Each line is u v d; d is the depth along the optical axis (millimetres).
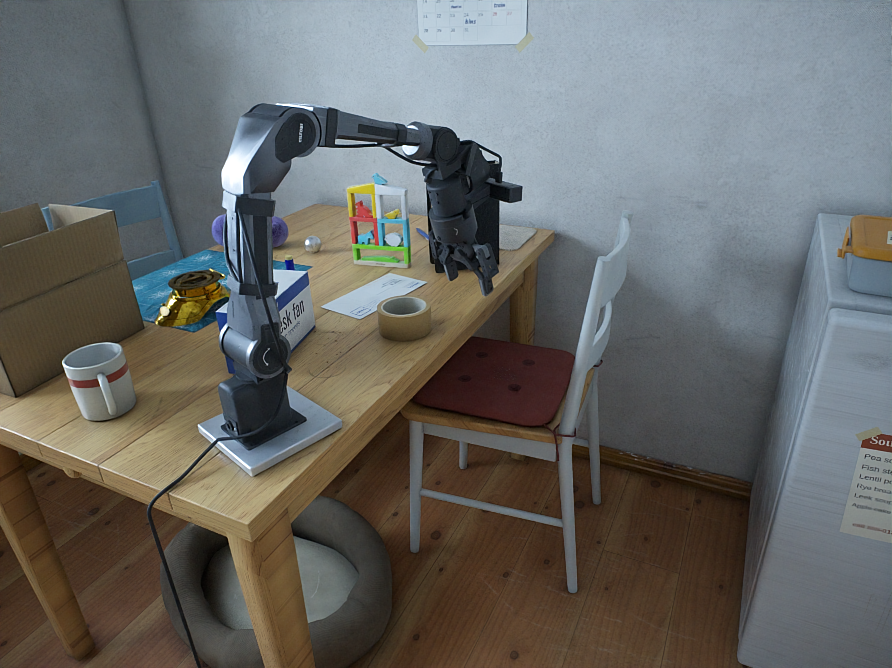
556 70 1538
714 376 1691
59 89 1909
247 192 744
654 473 1889
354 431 925
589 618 1461
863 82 1281
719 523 1716
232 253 790
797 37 1298
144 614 1509
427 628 1451
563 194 1663
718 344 1649
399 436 2119
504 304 1887
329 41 1775
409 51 1683
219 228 1603
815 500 1073
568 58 1514
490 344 1661
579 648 1393
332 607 1454
